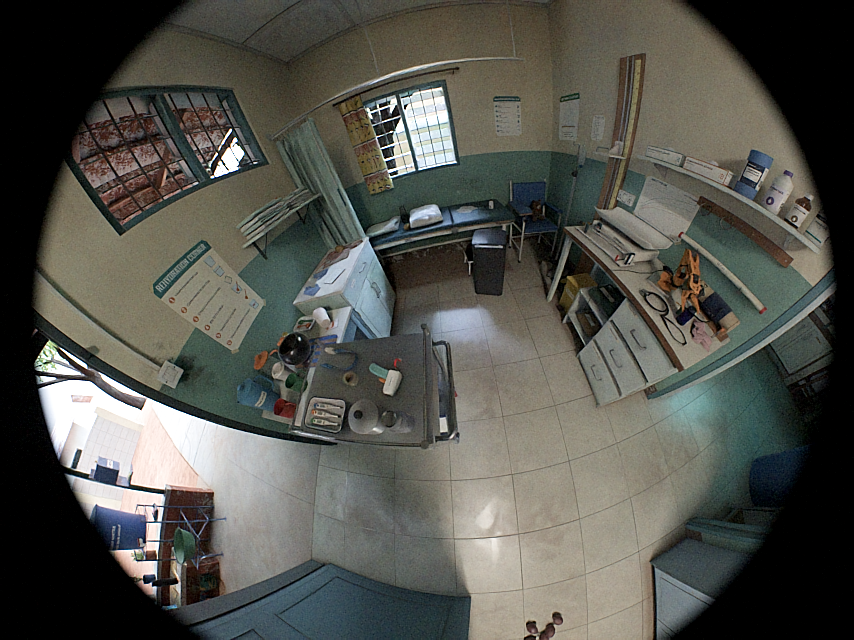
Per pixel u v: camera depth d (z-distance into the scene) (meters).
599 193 1.037
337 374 0.617
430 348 0.614
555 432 0.938
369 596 0.325
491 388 1.255
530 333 1.466
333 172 1.015
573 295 1.303
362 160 1.452
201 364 0.430
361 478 0.973
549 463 0.825
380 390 0.548
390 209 2.014
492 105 1.115
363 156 1.408
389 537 0.682
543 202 1.770
